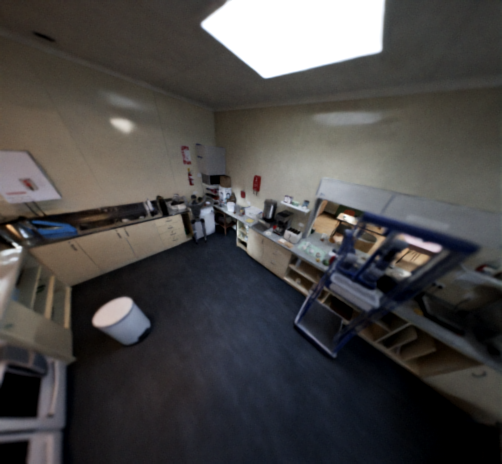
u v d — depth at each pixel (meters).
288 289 2.533
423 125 1.267
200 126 2.904
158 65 1.502
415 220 1.371
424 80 1.126
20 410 0.885
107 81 1.819
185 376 1.432
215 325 1.874
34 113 1.552
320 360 1.689
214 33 0.955
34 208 1.816
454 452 1.239
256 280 2.617
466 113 1.110
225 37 1.014
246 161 2.872
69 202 2.018
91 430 1.111
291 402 1.371
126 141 2.186
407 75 1.098
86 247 1.991
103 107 1.883
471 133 1.127
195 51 1.183
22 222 1.635
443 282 1.560
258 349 1.706
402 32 0.768
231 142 2.959
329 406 1.380
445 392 1.461
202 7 0.793
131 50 1.303
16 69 1.390
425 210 1.303
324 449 1.170
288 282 2.626
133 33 1.078
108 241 2.155
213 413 1.256
